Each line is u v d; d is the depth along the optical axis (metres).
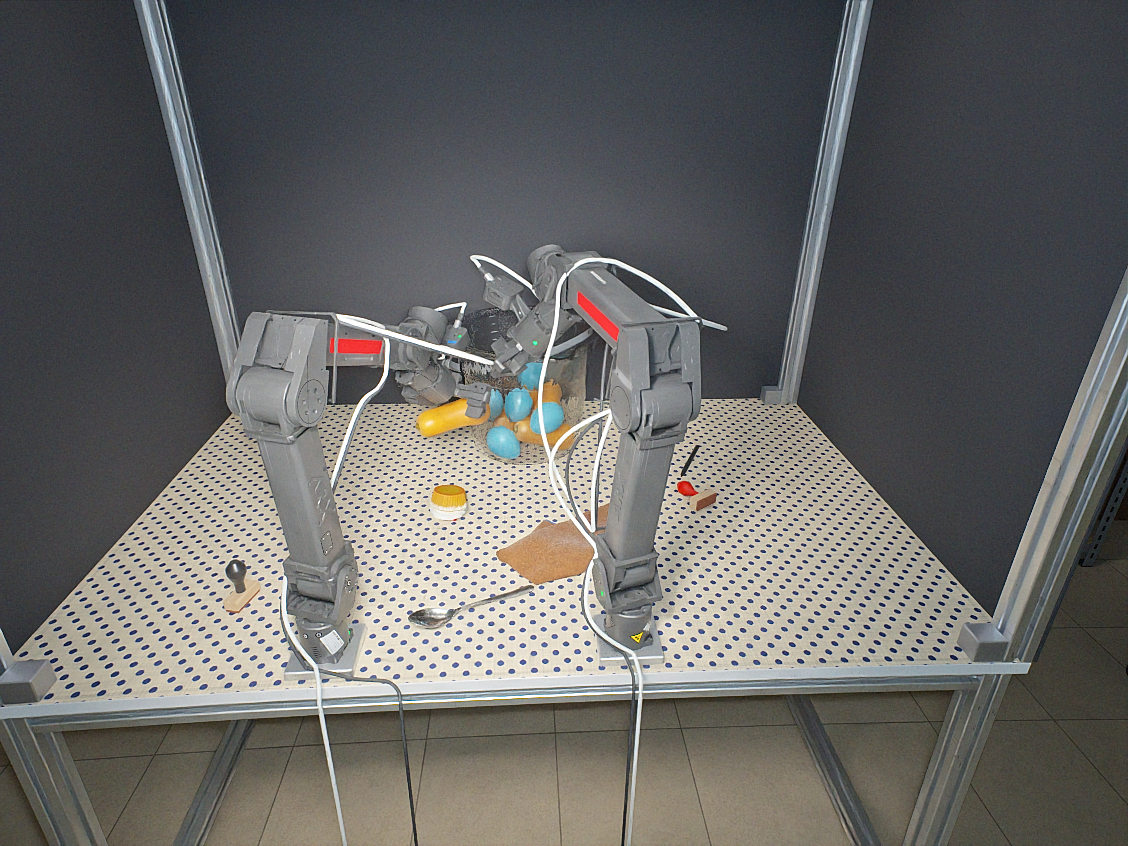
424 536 1.159
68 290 1.032
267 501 1.252
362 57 1.323
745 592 1.039
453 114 1.375
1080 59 0.839
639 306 0.767
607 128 1.404
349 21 1.297
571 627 0.966
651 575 0.891
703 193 1.472
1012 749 1.759
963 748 1.009
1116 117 0.790
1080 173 0.837
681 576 1.071
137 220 1.218
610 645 0.878
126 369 1.172
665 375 0.747
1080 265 0.836
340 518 1.205
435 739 1.749
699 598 1.025
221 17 1.284
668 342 0.731
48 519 0.982
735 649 0.933
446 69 1.340
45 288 0.985
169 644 0.935
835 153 1.421
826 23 1.349
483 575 1.067
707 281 1.558
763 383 1.681
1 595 0.897
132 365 1.190
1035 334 0.906
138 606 1.002
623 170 1.441
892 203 1.238
